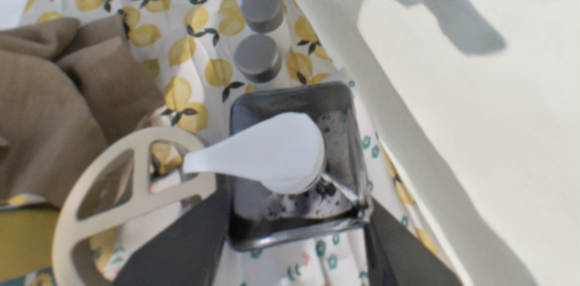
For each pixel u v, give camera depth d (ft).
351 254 0.730
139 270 0.284
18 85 0.700
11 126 0.691
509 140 0.561
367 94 1.442
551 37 0.381
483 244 0.923
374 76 1.195
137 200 0.464
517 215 0.658
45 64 0.736
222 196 0.416
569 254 0.553
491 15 0.460
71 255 0.432
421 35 0.693
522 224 0.656
